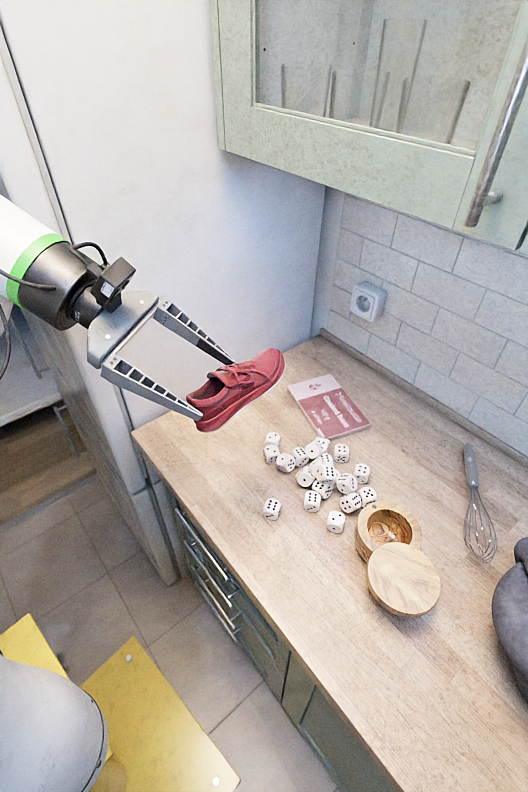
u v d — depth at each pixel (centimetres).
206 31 60.7
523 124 35.7
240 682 134.5
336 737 87.0
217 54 60.4
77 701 44.6
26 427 215.4
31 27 48.7
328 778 117.9
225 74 60.9
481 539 74.7
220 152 72.4
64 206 61.4
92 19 51.8
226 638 143.9
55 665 71.3
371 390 103.5
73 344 74.6
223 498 80.9
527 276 70.4
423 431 93.6
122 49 55.4
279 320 108.5
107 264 53.1
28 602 152.5
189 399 52.1
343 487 79.0
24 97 53.0
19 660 71.9
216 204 77.5
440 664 60.6
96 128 58.5
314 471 81.0
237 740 123.9
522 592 53.7
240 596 97.2
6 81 50.0
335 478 77.6
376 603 66.7
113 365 48.8
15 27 47.9
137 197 67.4
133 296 54.5
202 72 63.4
